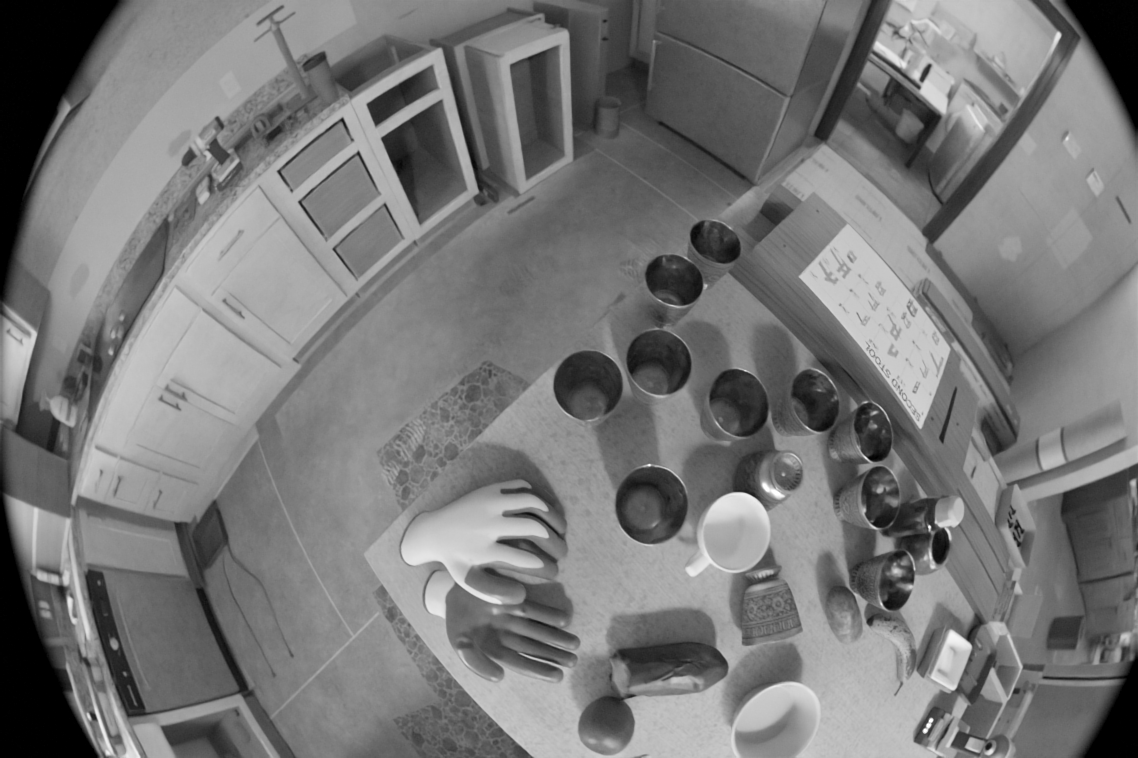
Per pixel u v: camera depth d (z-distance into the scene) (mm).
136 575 616
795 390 489
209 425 1077
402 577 437
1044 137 584
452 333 1571
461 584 379
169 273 614
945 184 1940
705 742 366
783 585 387
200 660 722
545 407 515
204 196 689
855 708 361
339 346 1554
